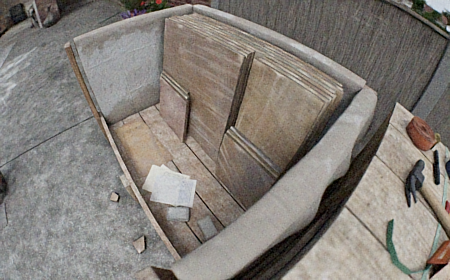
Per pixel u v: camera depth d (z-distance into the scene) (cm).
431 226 16.4
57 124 142.5
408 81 64.7
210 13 98.9
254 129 76.1
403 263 14.4
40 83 192.3
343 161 34.2
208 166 103.3
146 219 93.4
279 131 65.9
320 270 18.4
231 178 87.6
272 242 25.3
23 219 81.5
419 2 4696.8
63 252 73.5
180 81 107.9
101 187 105.4
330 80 57.9
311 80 56.9
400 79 69.0
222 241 24.0
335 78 58.6
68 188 102.6
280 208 27.0
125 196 102.4
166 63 115.1
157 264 76.4
